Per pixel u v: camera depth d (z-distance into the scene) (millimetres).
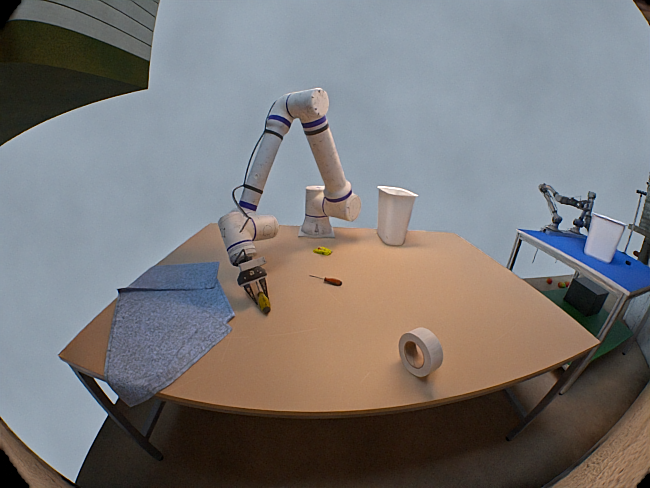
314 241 1353
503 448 772
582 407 820
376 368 542
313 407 430
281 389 466
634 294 686
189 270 913
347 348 607
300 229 1509
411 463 794
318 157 1047
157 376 410
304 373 517
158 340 529
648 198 1578
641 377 742
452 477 692
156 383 399
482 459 746
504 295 873
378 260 1164
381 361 565
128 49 771
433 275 1037
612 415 636
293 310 751
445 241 1507
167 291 750
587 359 853
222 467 711
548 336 604
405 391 473
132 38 763
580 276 2673
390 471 764
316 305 787
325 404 439
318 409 426
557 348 543
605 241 1015
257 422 974
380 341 637
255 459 784
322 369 533
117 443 623
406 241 1455
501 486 579
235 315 694
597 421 668
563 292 1831
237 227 765
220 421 937
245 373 494
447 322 718
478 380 485
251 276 757
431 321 724
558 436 715
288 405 429
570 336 583
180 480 591
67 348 390
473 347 600
